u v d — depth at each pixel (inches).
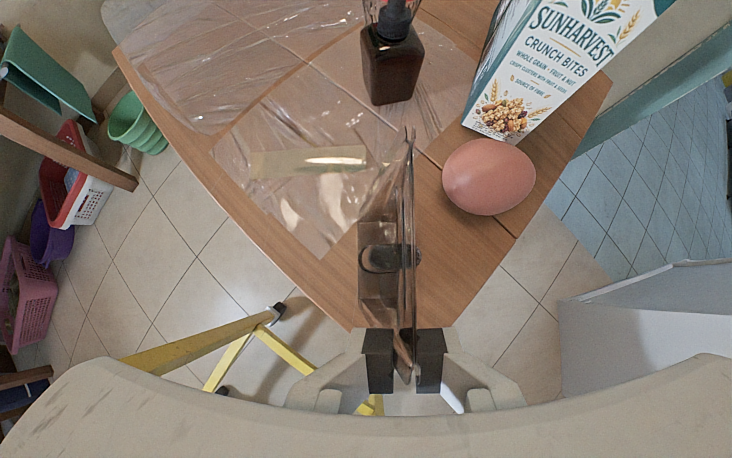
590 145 18.08
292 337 27.61
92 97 22.44
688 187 40.47
